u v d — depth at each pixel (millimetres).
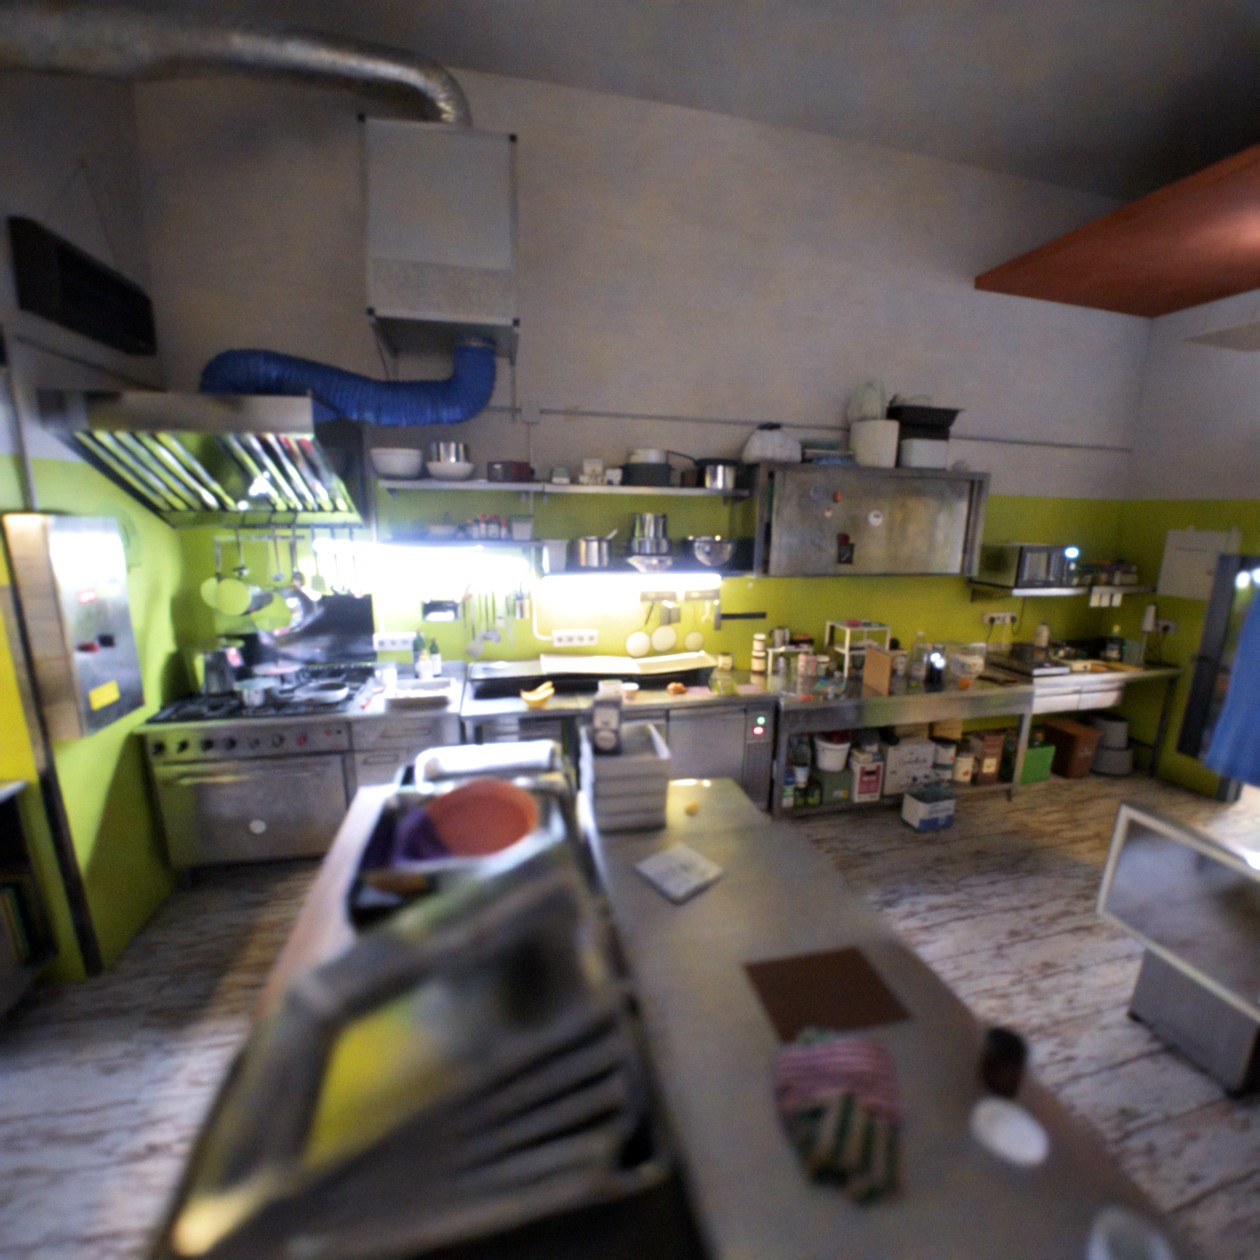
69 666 1938
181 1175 584
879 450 3297
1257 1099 1718
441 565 3242
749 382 3424
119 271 2312
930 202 3444
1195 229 2734
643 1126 697
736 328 3340
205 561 2964
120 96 2392
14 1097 1677
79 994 2074
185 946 2342
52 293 1868
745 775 3261
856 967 1245
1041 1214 777
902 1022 1104
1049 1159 850
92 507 2240
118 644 2178
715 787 2080
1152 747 4048
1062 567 3763
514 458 3212
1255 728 1691
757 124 3127
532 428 3200
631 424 3319
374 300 2391
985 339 3721
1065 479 4100
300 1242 508
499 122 2849
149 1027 1955
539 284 3053
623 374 3250
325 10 2398
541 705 2950
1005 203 3556
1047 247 3114
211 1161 532
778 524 3258
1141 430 4110
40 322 1969
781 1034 1079
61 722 1963
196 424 2083
